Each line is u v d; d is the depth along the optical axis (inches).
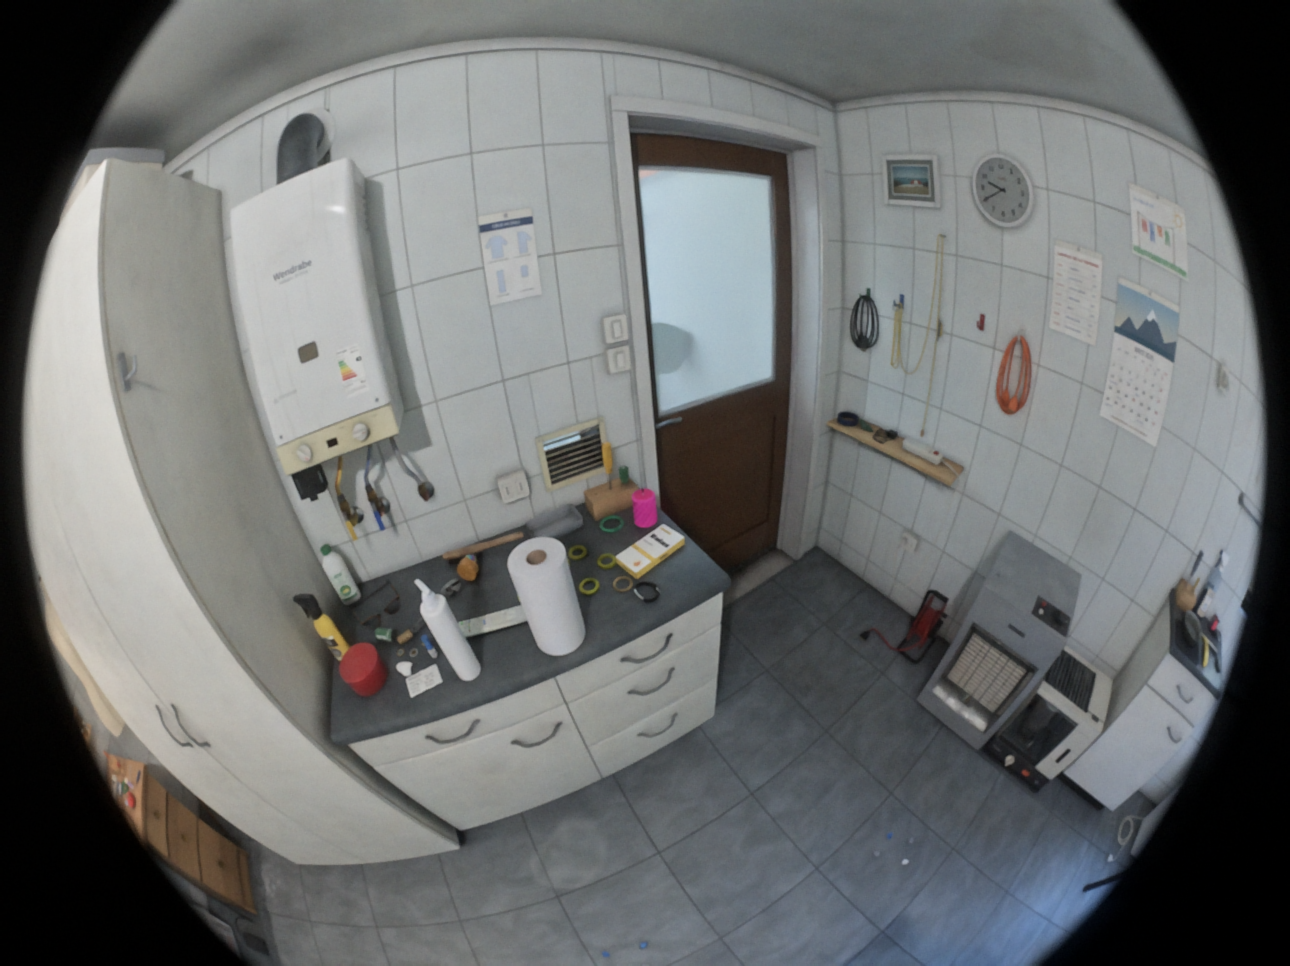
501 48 27.87
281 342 22.89
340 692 26.25
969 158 34.66
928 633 54.80
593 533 47.24
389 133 26.75
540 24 26.45
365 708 25.39
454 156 31.31
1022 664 31.66
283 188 18.45
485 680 29.74
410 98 26.20
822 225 57.59
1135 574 20.72
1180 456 12.99
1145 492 19.83
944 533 57.30
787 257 64.67
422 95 26.70
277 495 29.91
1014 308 37.25
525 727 33.81
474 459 43.66
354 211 23.29
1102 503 27.73
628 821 42.58
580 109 35.29
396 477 39.36
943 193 41.26
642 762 51.35
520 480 46.03
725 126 44.13
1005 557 39.11
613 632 34.29
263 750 16.59
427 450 40.43
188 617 11.93
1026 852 15.23
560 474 51.83
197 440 16.64
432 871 31.32
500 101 31.00
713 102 41.85
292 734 18.27
